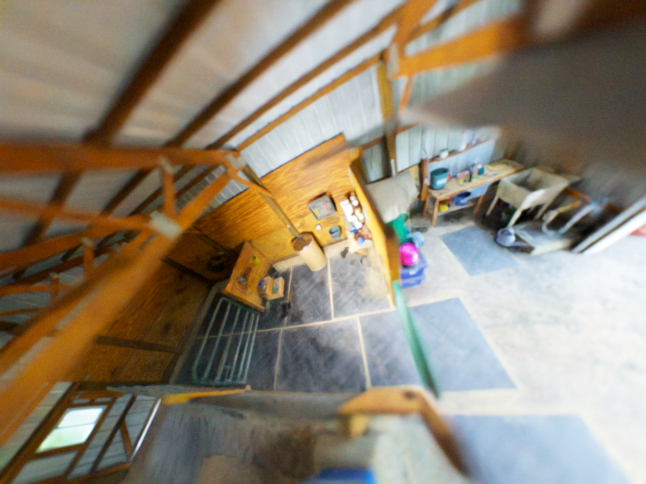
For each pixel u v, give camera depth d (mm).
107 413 2876
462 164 2770
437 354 2045
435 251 2969
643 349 1325
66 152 828
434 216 3102
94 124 938
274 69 1278
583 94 322
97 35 586
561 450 1229
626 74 308
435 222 3362
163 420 3239
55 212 743
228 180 2110
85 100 786
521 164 2495
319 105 2135
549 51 524
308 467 1885
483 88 569
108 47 633
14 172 662
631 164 205
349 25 1176
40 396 577
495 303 2082
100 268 686
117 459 2812
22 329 1936
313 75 1521
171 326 4397
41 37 515
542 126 320
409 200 2103
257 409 1422
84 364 2857
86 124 905
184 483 2324
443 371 1913
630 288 1576
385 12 1204
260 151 2592
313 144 2547
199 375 3599
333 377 2429
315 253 3681
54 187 1217
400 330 2432
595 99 302
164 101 1039
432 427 653
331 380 2414
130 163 1110
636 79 281
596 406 1275
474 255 2592
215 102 1274
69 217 782
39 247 1737
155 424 3261
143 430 3221
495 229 2682
